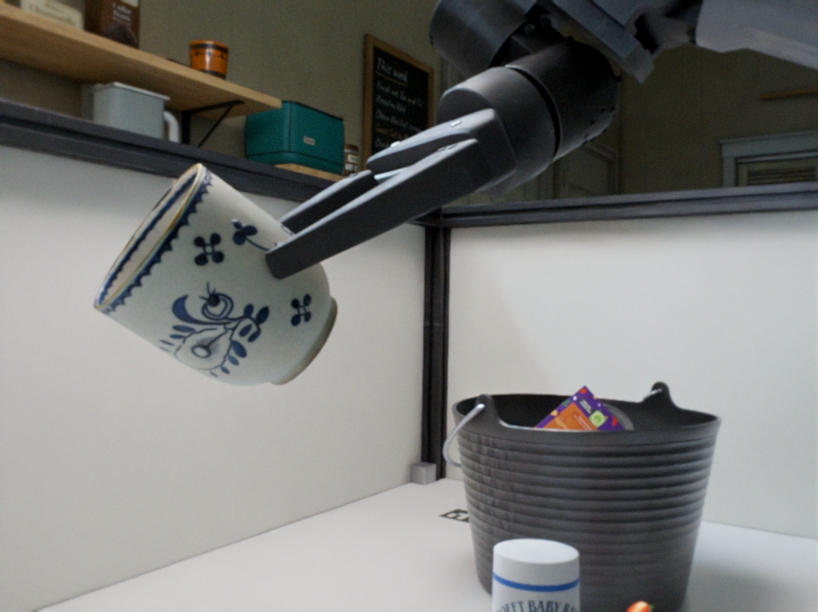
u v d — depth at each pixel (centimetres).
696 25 37.6
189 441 101.7
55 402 85.3
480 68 42.3
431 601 88.5
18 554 81.9
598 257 136.0
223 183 31.4
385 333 140.9
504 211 143.3
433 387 150.4
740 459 122.2
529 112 37.3
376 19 253.1
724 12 36.2
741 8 35.8
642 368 131.3
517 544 36.0
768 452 119.9
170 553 99.2
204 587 91.5
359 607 86.3
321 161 198.0
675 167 450.9
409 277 147.7
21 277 81.8
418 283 150.5
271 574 96.4
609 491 79.0
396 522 120.8
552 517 80.8
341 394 129.8
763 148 421.9
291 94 218.5
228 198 30.6
